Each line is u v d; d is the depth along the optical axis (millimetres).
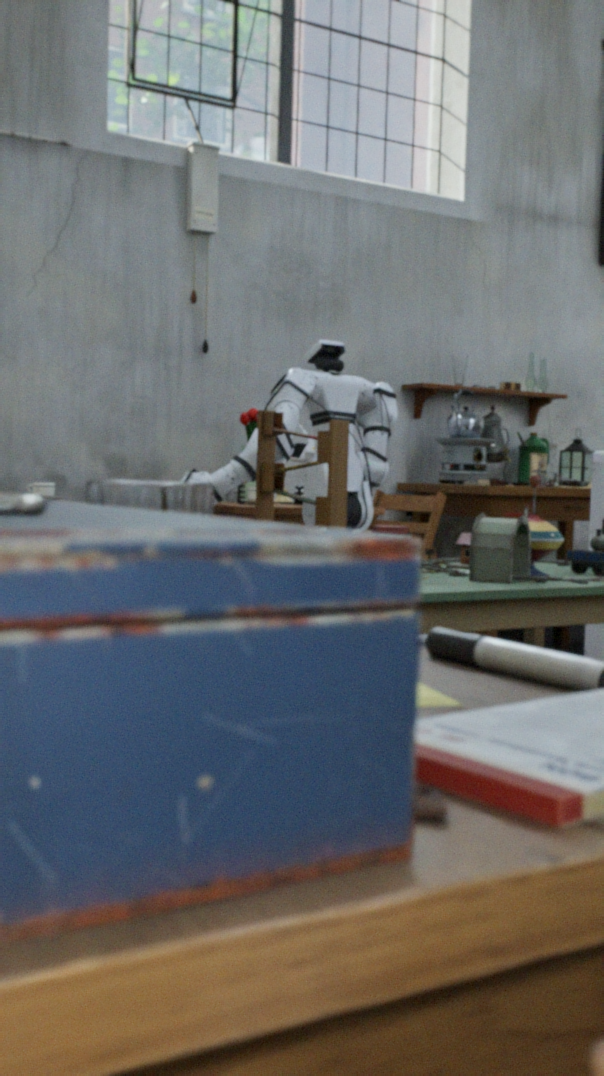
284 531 302
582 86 5603
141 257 4448
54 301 4277
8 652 241
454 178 5319
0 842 243
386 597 297
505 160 5378
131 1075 318
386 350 5089
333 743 290
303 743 285
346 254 4945
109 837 257
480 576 2643
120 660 256
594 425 5795
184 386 4581
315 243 4859
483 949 297
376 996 280
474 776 366
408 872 298
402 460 5174
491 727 435
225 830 274
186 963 251
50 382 4289
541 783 354
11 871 245
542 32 5446
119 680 256
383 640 297
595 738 422
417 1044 372
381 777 300
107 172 4354
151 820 263
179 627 264
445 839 326
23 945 246
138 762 260
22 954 241
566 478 5197
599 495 3821
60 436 4323
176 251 4525
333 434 2550
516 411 5514
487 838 328
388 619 298
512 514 3159
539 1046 401
